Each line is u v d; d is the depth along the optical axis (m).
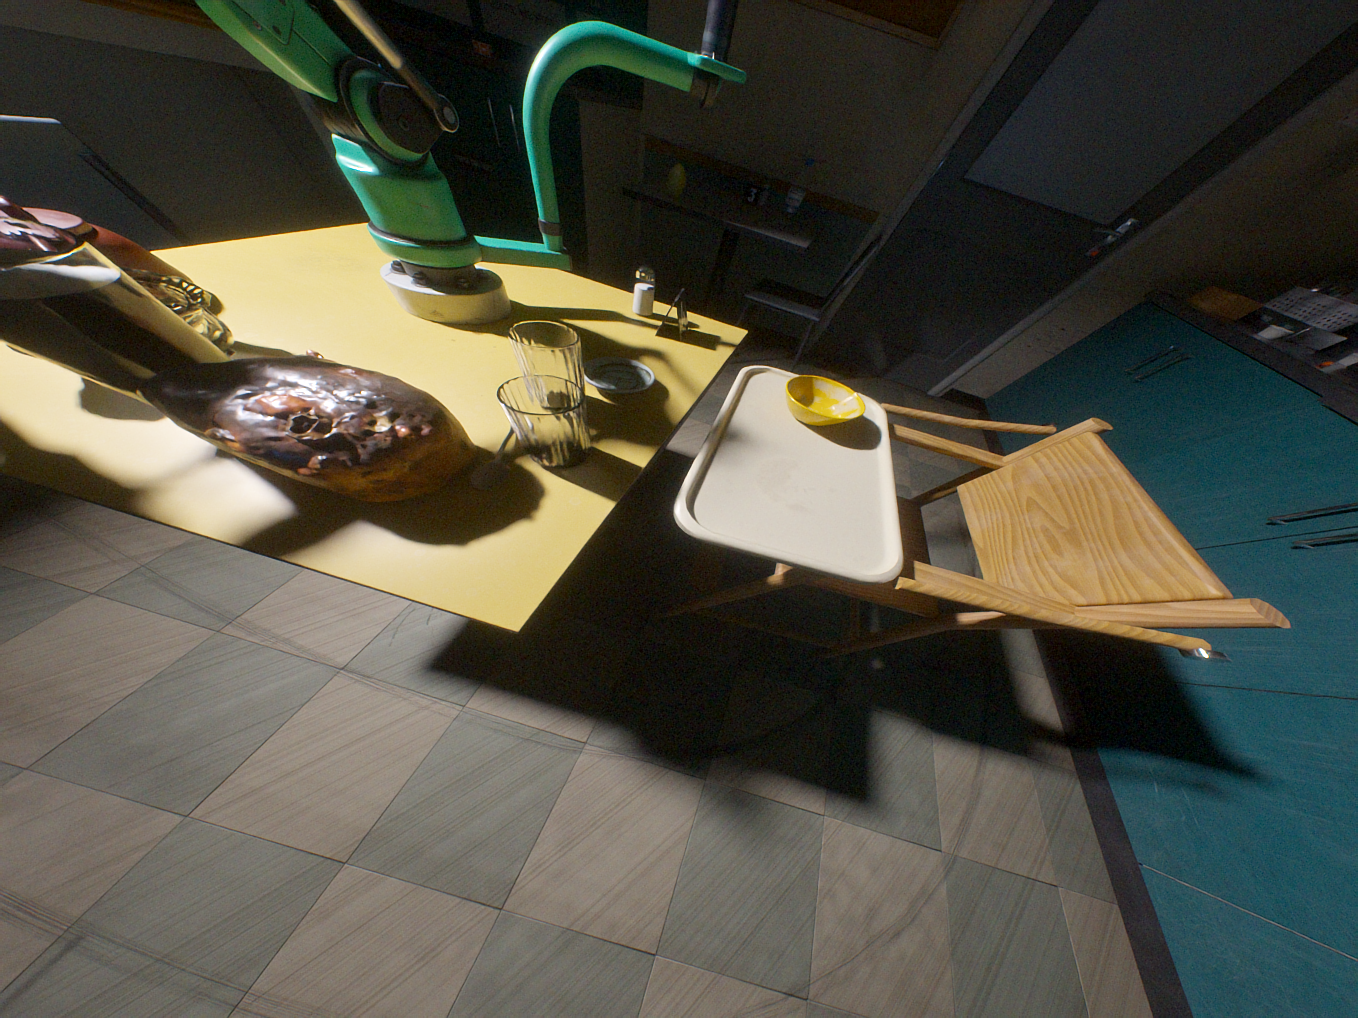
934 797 0.794
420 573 0.237
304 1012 0.472
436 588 0.234
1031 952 0.664
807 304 1.566
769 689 0.867
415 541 0.251
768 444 0.410
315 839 0.568
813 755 0.796
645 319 0.558
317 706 0.671
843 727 0.847
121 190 0.518
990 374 1.987
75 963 0.460
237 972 0.481
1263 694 0.676
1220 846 0.636
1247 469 0.855
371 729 0.666
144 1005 0.452
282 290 0.405
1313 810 0.578
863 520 0.361
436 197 0.337
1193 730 0.729
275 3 0.220
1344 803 0.560
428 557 0.245
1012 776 0.858
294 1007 0.473
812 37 1.131
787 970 0.586
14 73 0.754
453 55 1.088
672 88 1.322
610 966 0.550
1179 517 0.924
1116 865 0.766
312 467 0.203
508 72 1.088
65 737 0.580
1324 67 0.947
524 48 1.322
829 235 1.598
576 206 1.397
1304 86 0.978
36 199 0.473
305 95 0.273
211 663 0.677
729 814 0.698
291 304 0.392
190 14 0.717
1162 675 0.808
